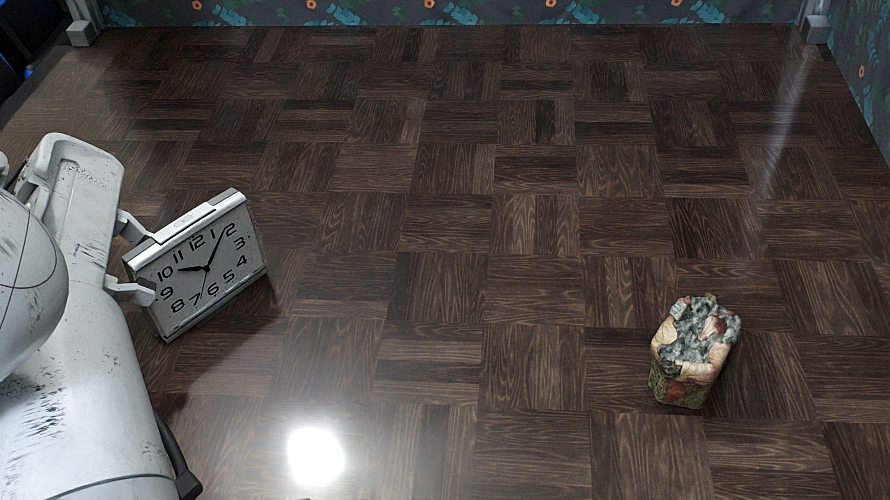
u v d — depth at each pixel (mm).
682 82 1002
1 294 259
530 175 884
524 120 961
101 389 331
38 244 281
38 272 274
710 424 642
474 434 647
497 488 612
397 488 616
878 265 757
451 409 666
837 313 718
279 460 640
